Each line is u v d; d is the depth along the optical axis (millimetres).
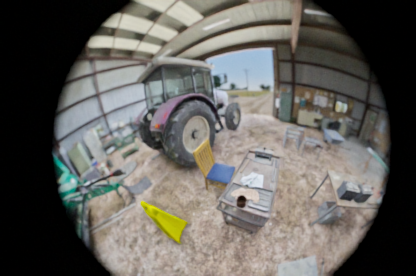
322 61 2652
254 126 4944
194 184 2169
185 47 4568
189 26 2582
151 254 764
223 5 1499
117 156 3558
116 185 1447
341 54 1562
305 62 3218
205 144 1815
